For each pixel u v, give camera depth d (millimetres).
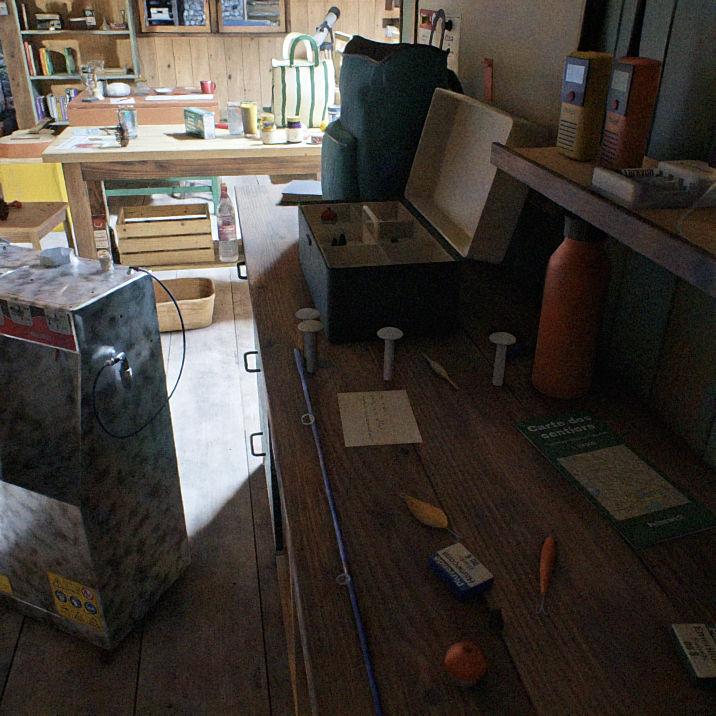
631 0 850
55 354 1573
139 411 1533
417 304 1019
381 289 997
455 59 1444
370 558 639
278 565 1697
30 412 1537
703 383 776
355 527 676
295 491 724
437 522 682
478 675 508
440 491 726
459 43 1413
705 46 730
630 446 798
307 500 711
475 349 1017
